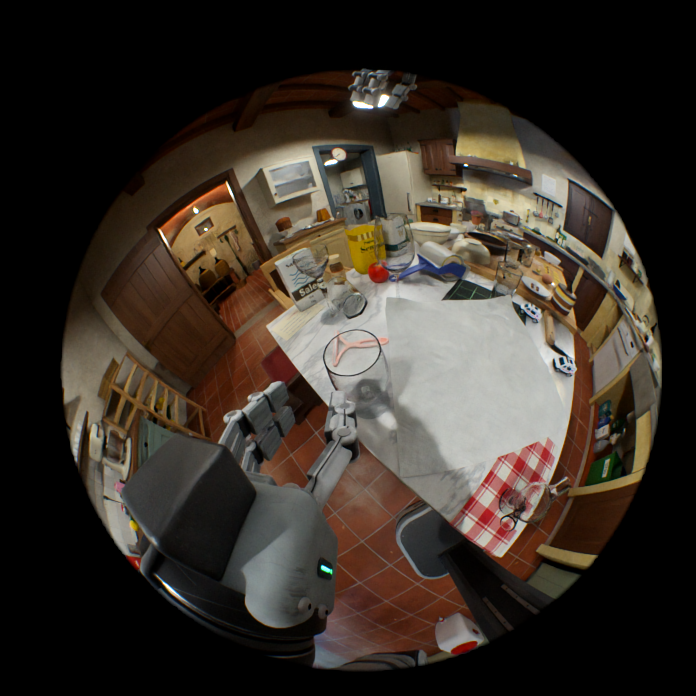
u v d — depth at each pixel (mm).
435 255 409
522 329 305
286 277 383
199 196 619
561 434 165
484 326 333
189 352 1484
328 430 98
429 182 1599
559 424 176
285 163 795
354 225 441
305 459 1063
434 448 232
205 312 1470
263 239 1515
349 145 1014
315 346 393
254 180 881
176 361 1356
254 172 792
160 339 1069
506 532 119
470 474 197
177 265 928
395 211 2100
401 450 241
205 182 489
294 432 1186
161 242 563
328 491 65
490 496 167
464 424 240
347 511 835
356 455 94
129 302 522
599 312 558
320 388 329
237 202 984
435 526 526
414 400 281
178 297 1081
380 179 1676
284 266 360
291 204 1414
